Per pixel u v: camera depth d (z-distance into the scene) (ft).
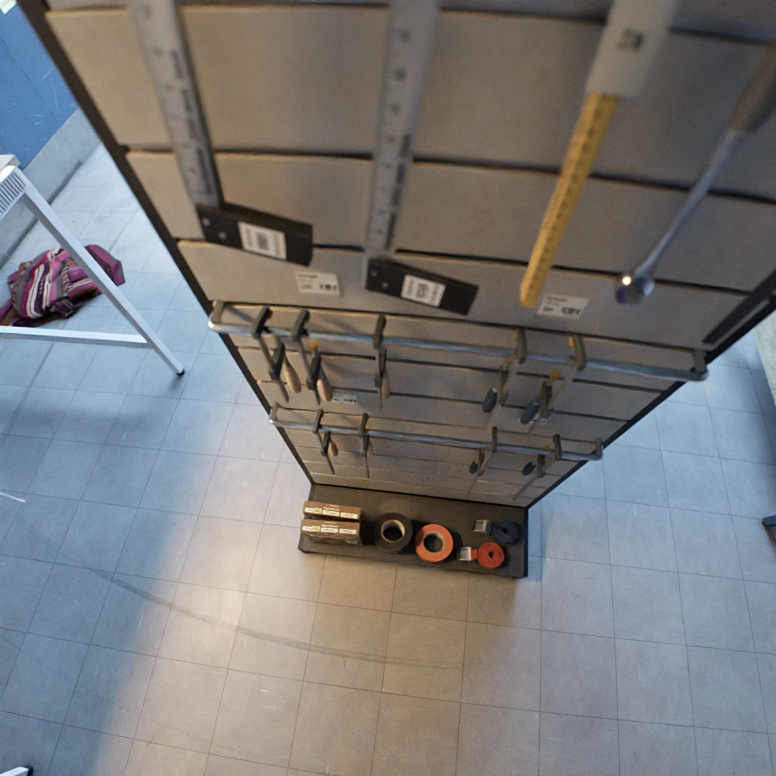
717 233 1.132
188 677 3.952
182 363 5.434
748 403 5.172
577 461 2.899
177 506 4.641
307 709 3.848
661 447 4.912
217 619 4.166
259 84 0.925
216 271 1.552
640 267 1.101
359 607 4.212
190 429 5.032
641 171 1.006
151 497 4.686
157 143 1.084
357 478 3.924
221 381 5.308
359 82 0.902
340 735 3.762
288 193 1.204
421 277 1.272
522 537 4.048
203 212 1.119
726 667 3.947
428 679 3.947
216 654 4.036
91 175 7.267
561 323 1.602
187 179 1.038
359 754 3.701
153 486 4.739
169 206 1.283
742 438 4.965
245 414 5.107
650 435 4.977
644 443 4.933
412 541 4.039
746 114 0.719
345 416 2.674
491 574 4.333
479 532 4.032
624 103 0.869
